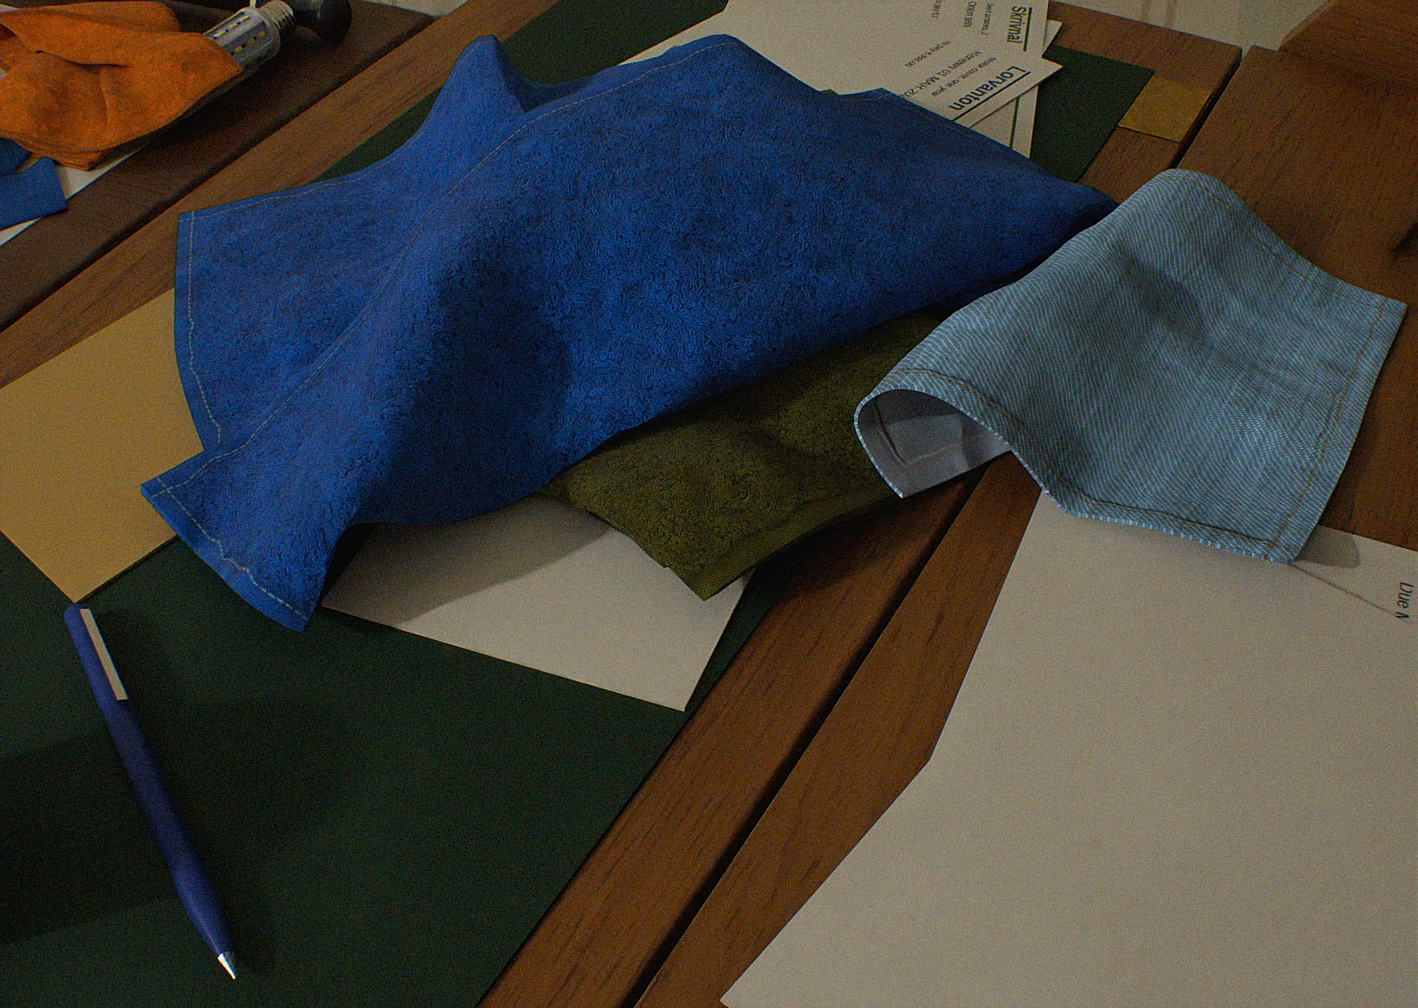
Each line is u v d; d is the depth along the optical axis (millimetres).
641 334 472
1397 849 371
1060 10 708
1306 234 569
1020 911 365
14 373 534
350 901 375
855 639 433
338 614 444
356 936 367
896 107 623
